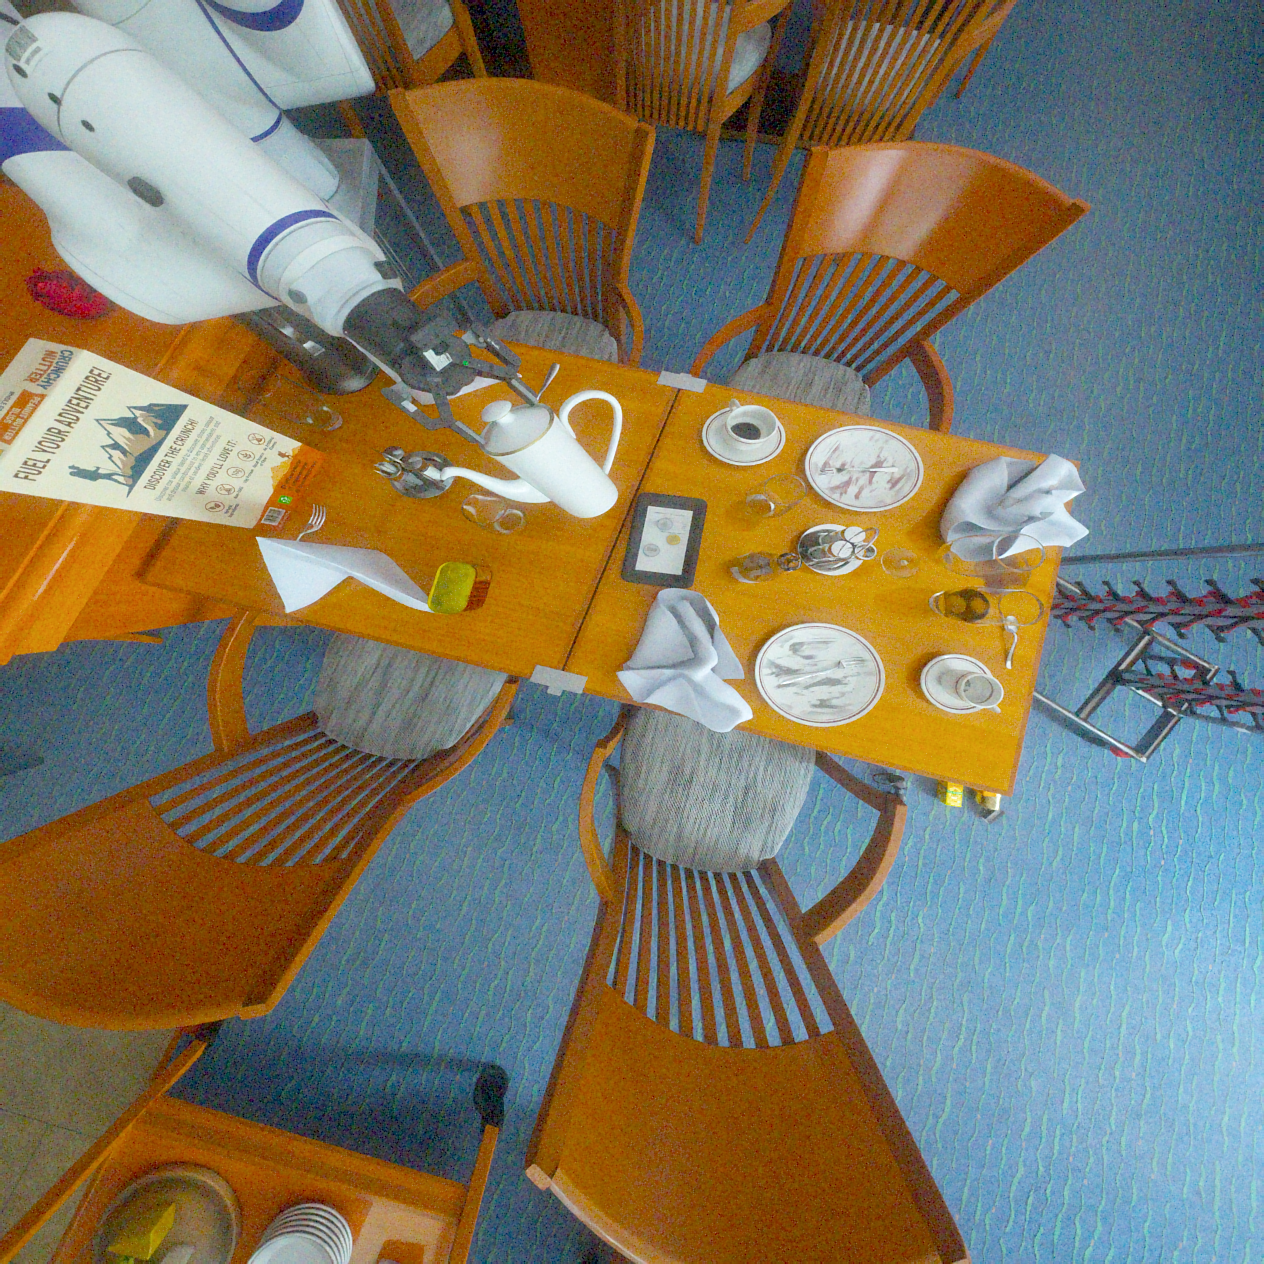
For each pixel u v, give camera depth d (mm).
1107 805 1266
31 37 212
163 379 588
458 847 1238
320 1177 872
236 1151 881
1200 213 1681
